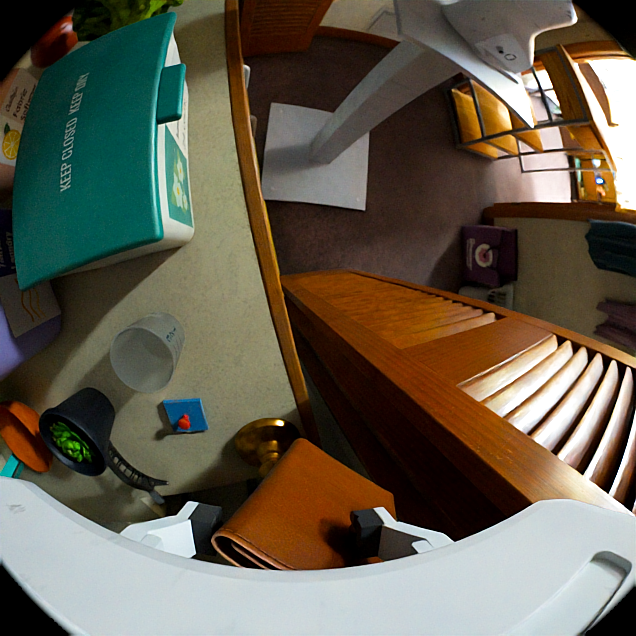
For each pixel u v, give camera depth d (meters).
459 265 1.479
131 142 0.073
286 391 0.277
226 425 0.264
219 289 0.219
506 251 1.315
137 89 0.060
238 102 0.164
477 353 0.268
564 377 0.192
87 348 0.180
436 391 0.209
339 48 0.780
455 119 1.139
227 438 0.269
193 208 0.187
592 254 0.714
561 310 1.061
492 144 1.030
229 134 0.174
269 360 0.258
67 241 0.074
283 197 0.994
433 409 0.185
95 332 0.181
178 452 0.252
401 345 0.336
